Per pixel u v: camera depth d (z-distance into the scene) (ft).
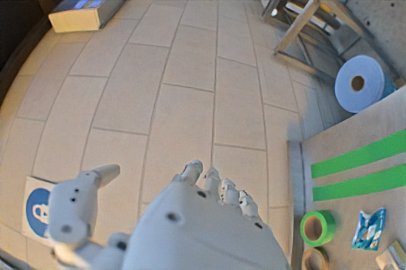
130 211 1.294
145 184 1.409
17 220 0.853
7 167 0.966
